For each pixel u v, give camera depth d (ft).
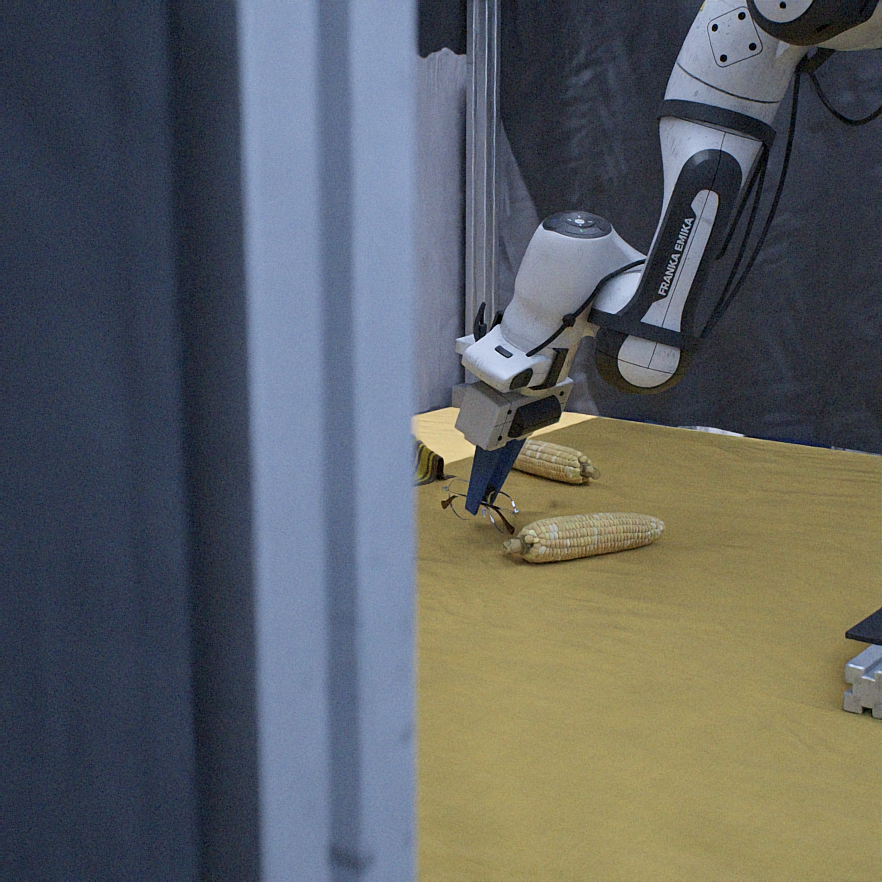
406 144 0.811
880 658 3.939
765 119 4.658
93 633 0.752
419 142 7.567
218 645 0.796
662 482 6.344
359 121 0.782
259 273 0.735
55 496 0.747
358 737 0.858
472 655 4.300
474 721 3.831
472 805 3.365
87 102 0.691
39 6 0.693
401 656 0.870
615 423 7.571
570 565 5.165
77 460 0.735
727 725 3.809
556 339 5.089
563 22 7.531
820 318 7.004
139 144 0.683
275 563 0.770
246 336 0.743
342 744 0.867
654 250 4.709
